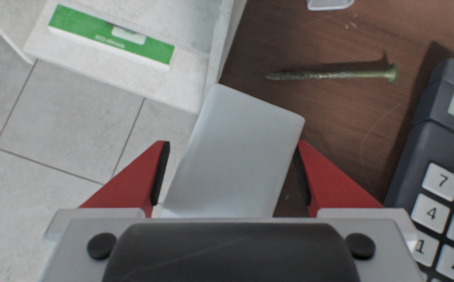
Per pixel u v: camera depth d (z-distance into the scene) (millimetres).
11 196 889
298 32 231
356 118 223
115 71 904
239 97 128
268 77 218
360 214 101
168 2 587
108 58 909
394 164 220
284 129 127
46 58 890
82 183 915
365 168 217
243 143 125
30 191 897
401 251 74
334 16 236
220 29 491
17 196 891
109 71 902
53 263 72
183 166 123
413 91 232
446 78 217
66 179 913
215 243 57
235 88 218
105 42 862
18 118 930
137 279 52
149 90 904
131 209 103
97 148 938
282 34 229
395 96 229
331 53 230
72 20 864
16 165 906
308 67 226
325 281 52
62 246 76
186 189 121
